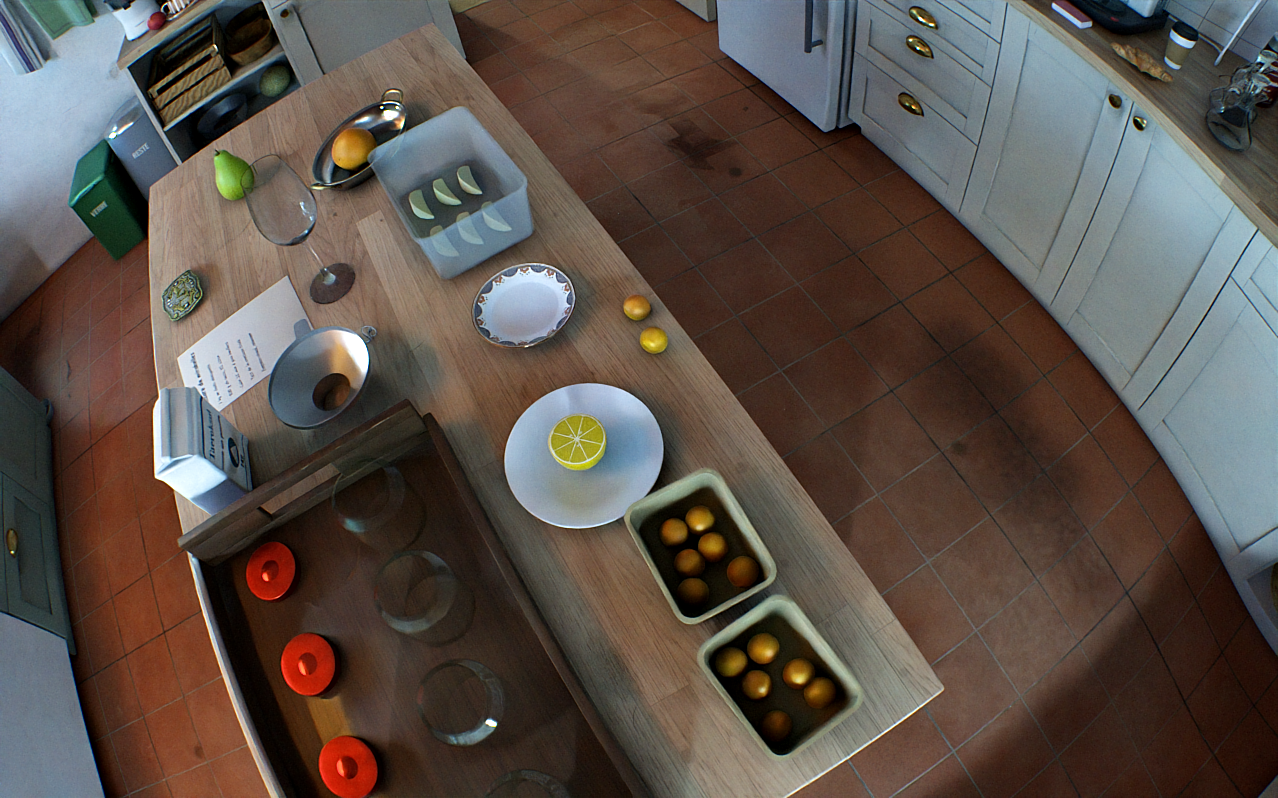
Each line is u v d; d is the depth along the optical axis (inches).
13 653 49.94
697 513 27.93
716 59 98.26
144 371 83.01
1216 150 37.04
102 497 74.43
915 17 60.89
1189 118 38.85
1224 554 52.59
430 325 35.15
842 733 24.57
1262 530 45.97
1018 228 67.49
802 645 26.07
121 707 61.01
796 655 26.05
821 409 70.26
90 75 77.88
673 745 25.09
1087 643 55.83
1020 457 65.47
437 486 30.66
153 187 45.67
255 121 46.94
